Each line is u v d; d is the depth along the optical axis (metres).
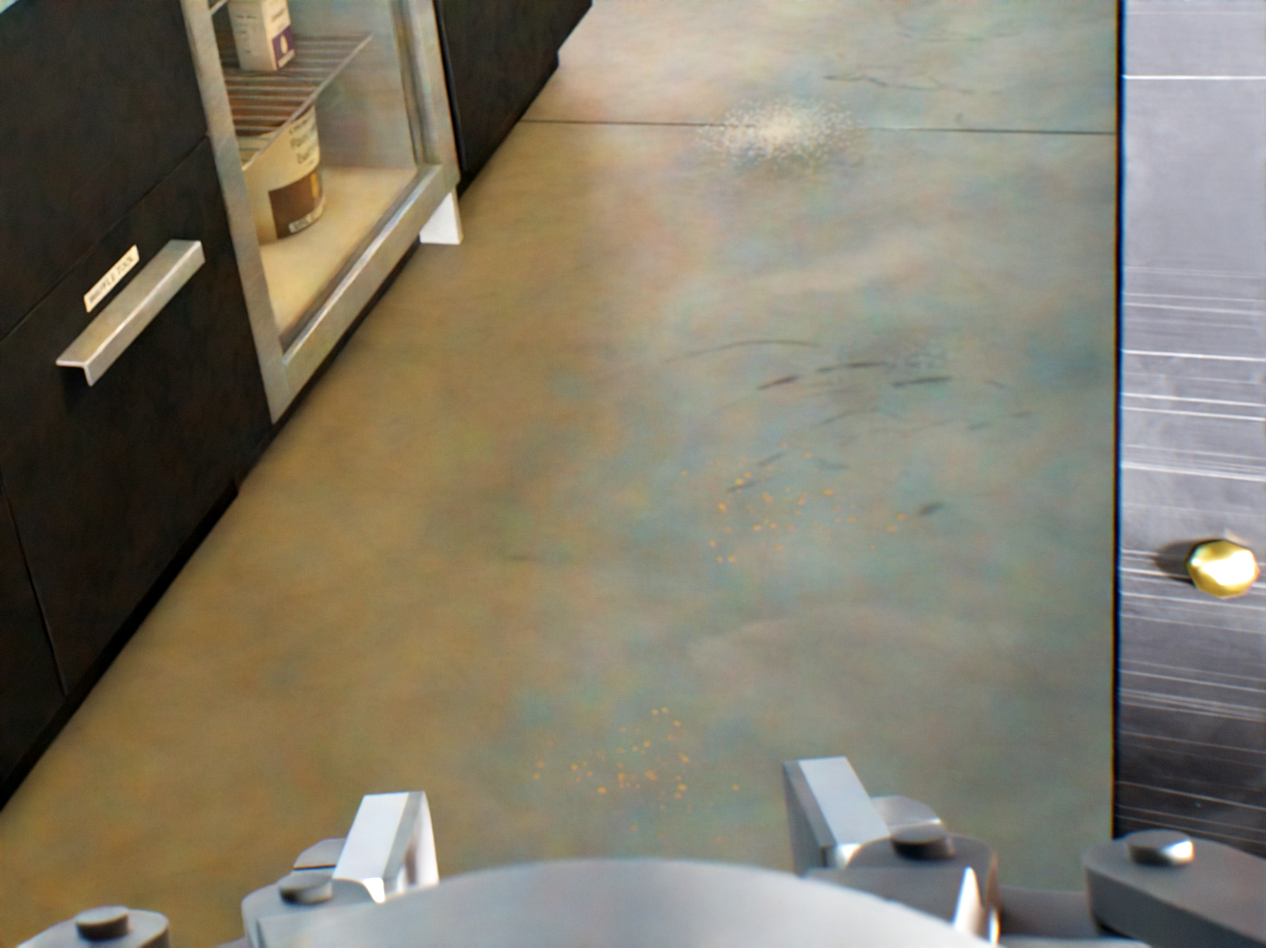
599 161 2.921
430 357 2.529
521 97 2.909
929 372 2.279
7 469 1.797
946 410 2.208
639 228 2.717
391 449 2.361
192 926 1.757
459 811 1.815
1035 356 2.265
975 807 1.698
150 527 2.026
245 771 1.920
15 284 1.793
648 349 2.442
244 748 1.949
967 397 2.221
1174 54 0.348
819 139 2.842
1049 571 1.941
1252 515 0.384
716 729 1.842
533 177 2.918
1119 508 0.397
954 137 2.766
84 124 1.881
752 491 2.149
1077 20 3.017
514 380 2.441
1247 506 0.384
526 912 0.089
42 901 1.821
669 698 1.891
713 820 1.744
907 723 1.800
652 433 2.282
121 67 1.934
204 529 2.273
